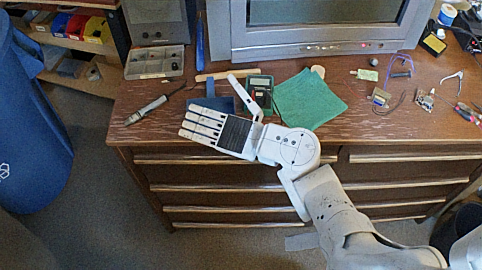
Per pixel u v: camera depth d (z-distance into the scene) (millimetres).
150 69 909
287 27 836
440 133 829
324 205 558
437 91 908
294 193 618
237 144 694
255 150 680
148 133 803
